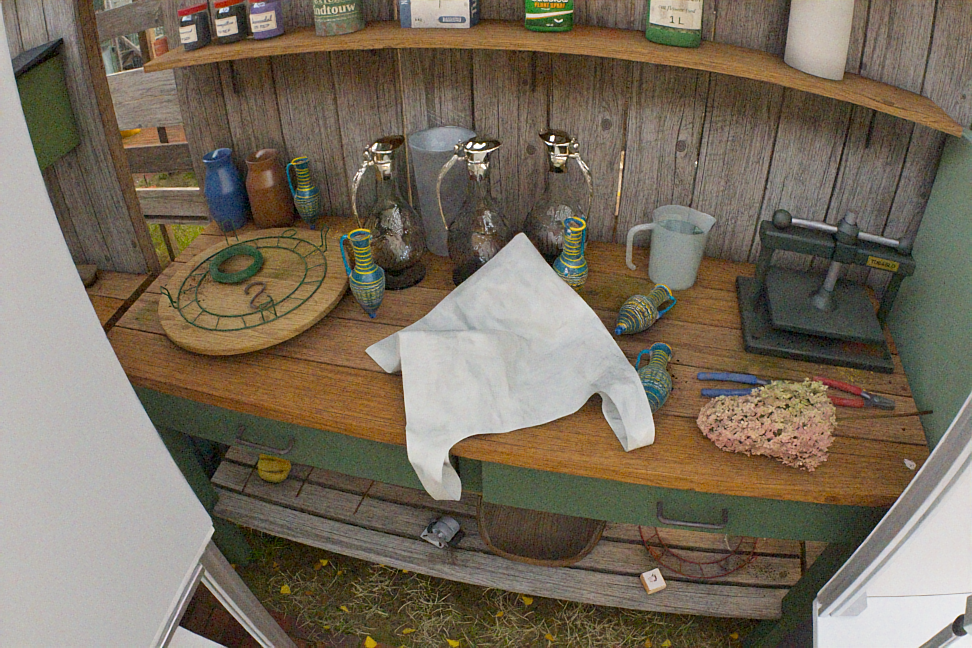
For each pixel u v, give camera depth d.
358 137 1.255
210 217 1.496
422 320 1.100
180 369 1.017
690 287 1.171
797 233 0.948
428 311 1.125
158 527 0.667
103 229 1.327
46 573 0.462
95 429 0.547
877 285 1.180
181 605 0.738
